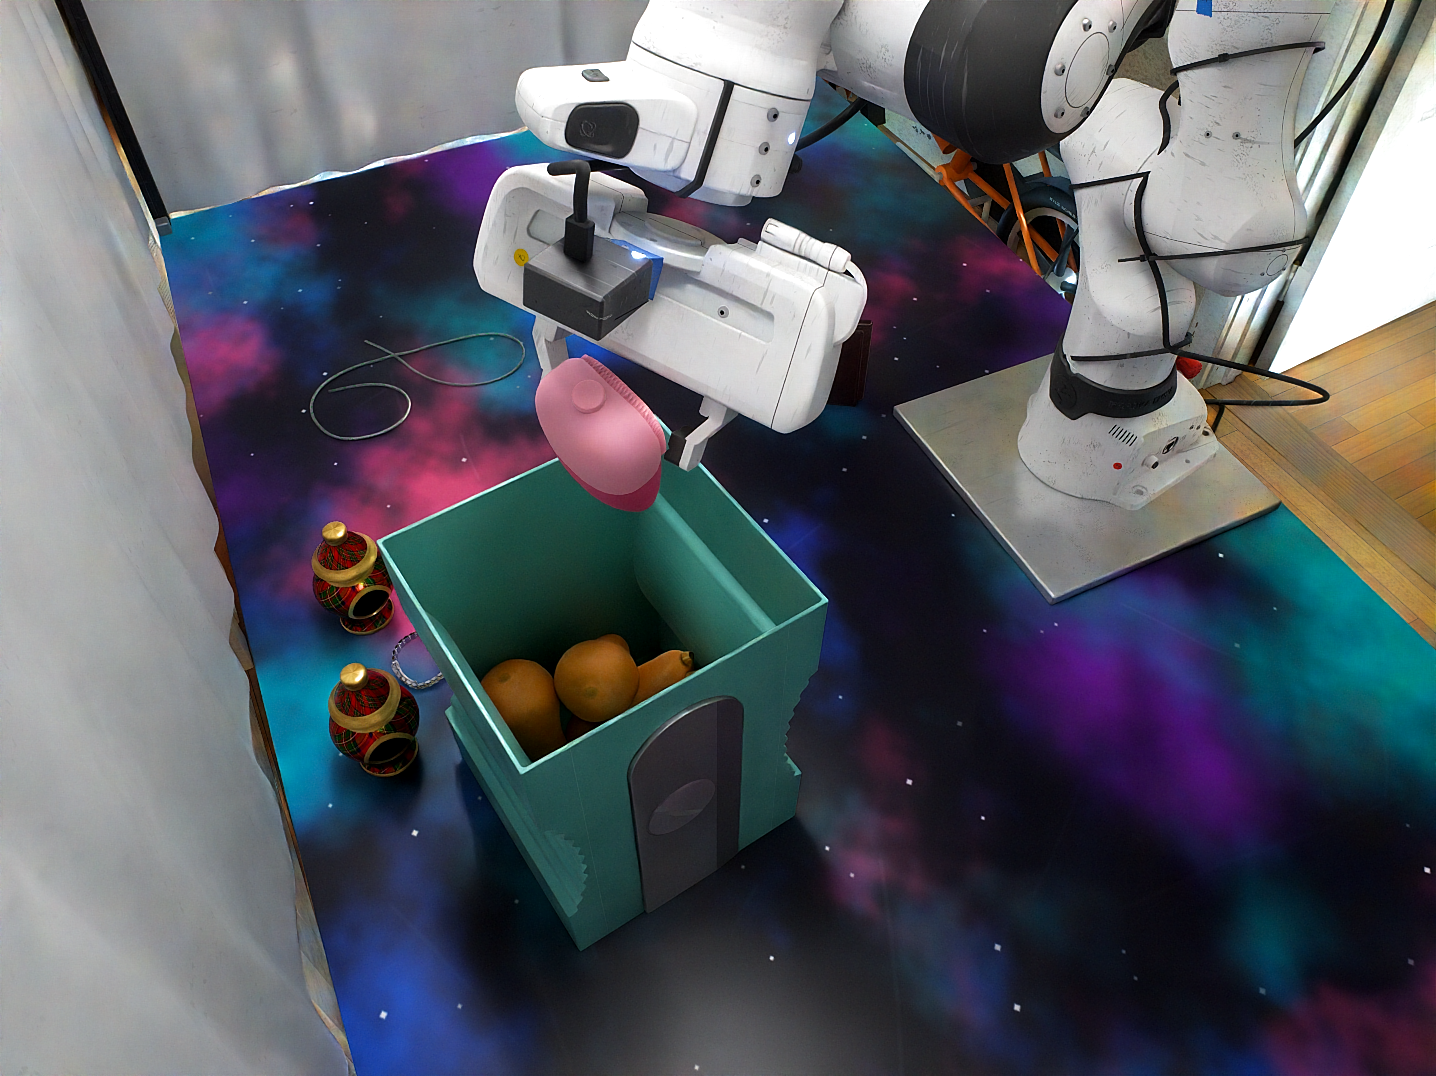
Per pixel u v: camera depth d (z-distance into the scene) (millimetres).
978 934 873
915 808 945
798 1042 820
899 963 859
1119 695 1018
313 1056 734
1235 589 1098
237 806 793
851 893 896
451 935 873
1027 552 1111
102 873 483
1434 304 2588
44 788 443
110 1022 412
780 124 491
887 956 862
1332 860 910
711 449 1226
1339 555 2080
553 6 1555
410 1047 817
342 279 1432
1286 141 853
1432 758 972
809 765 972
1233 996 838
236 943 632
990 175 2434
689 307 540
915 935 873
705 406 561
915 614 1079
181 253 1474
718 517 802
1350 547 2093
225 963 607
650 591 930
